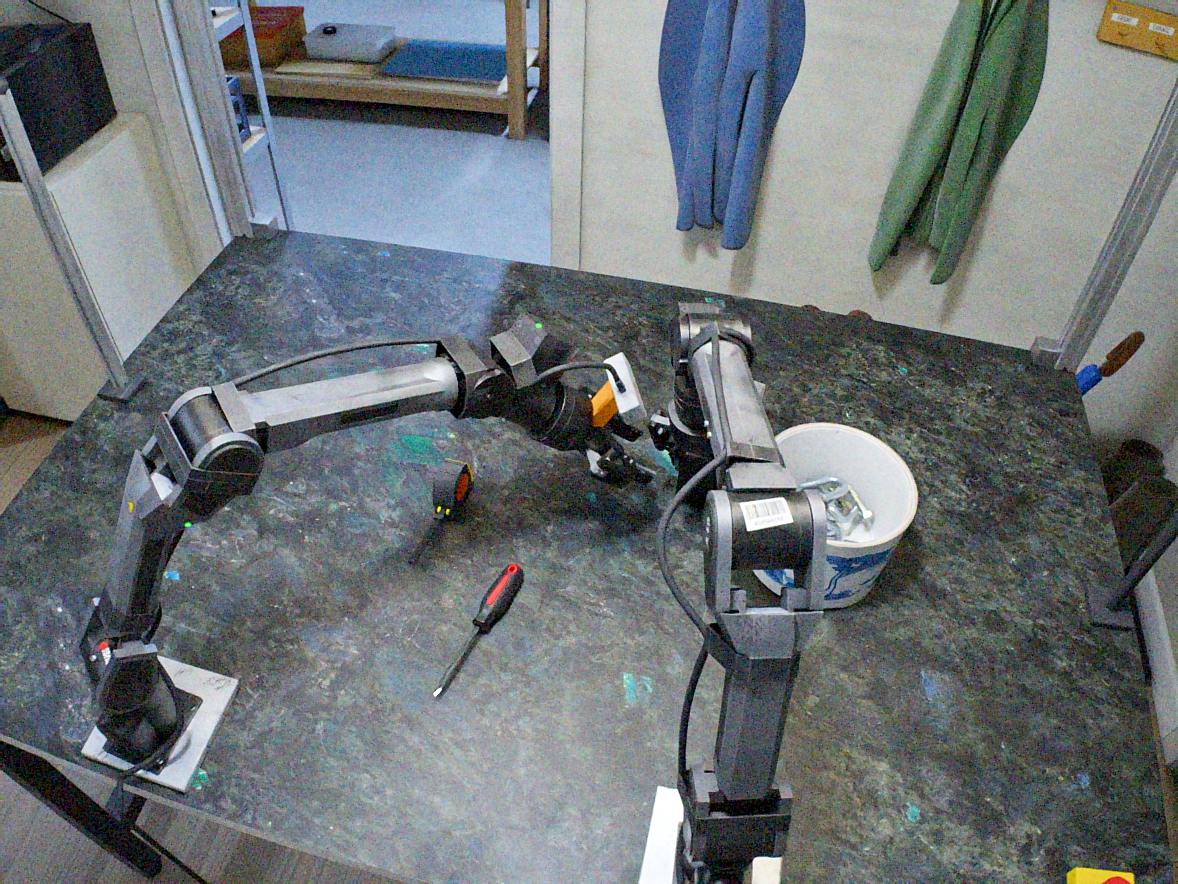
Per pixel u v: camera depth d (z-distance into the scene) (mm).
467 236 3046
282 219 3115
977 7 1271
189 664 950
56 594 1005
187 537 1076
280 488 1139
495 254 2970
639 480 1029
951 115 1375
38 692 910
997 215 1681
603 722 923
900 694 951
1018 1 1272
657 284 1476
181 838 1575
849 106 1593
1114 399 1940
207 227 2146
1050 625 1015
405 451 1192
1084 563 1082
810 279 1906
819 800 864
